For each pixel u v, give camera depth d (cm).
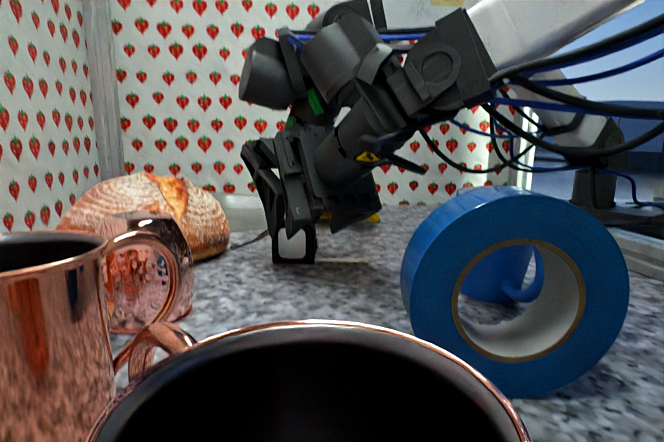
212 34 91.2
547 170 70.5
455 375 11.2
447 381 11.3
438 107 33.1
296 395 13.8
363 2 47.3
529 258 43.4
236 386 12.9
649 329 38.8
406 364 12.5
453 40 31.4
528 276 53.1
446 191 106.5
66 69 76.0
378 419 13.4
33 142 64.7
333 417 13.9
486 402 10.0
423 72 32.6
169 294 28.0
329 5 93.4
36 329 19.5
